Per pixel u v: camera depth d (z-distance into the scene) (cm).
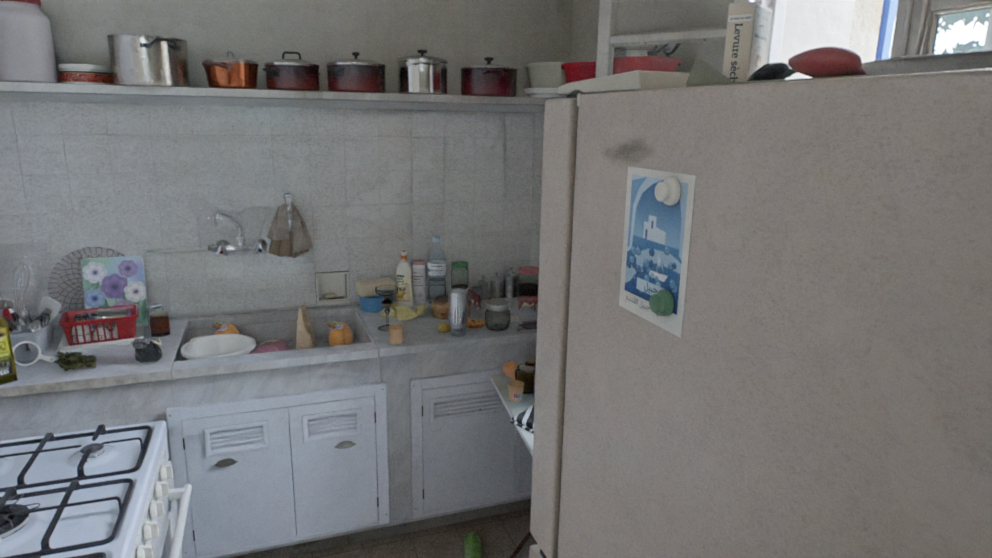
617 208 72.4
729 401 56.6
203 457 234.1
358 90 255.7
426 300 311.0
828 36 204.4
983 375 36.1
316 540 269.0
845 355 44.7
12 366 208.5
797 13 198.5
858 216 43.0
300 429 244.1
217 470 236.9
